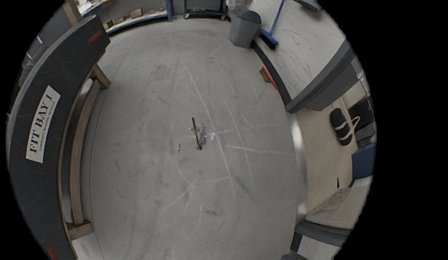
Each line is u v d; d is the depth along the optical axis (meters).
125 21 1.148
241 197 0.537
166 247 0.451
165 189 0.561
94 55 0.397
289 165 0.572
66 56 0.203
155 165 0.598
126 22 1.093
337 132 0.587
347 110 0.782
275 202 0.509
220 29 1.109
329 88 0.365
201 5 1.206
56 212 0.162
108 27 1.095
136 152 0.620
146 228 0.489
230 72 0.795
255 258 0.386
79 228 0.326
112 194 0.544
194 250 0.445
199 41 0.961
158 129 0.658
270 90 0.748
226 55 0.873
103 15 0.909
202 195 0.549
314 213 0.375
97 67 0.592
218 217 0.509
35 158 0.125
